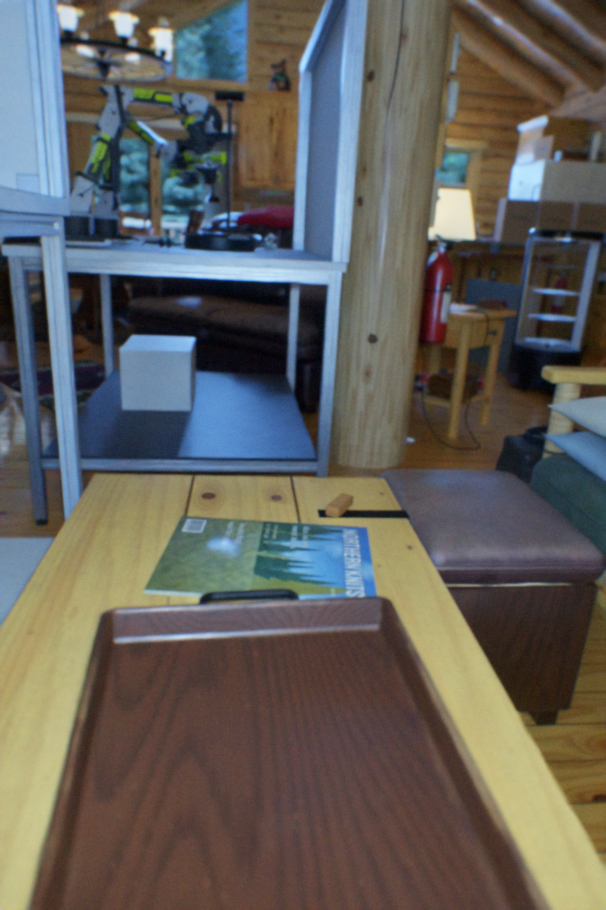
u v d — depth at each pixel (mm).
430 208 2293
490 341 2981
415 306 2375
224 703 561
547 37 6373
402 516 975
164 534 880
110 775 481
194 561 802
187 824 445
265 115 7587
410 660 585
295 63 7722
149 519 922
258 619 653
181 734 524
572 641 1135
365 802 470
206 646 636
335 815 458
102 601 716
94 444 1944
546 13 6183
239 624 651
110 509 947
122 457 1861
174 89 7689
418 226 2262
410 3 2012
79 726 477
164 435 2064
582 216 5526
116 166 2369
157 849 426
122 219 6281
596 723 1236
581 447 1321
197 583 753
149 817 449
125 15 4766
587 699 1298
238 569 789
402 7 2016
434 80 2115
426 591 773
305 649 640
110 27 7423
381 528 935
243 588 748
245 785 479
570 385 1451
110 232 2416
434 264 2404
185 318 3550
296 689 583
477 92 8021
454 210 2774
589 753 1159
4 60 1093
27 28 1048
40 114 1091
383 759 510
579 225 5549
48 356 4286
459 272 5750
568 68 6533
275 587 753
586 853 449
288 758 506
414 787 485
